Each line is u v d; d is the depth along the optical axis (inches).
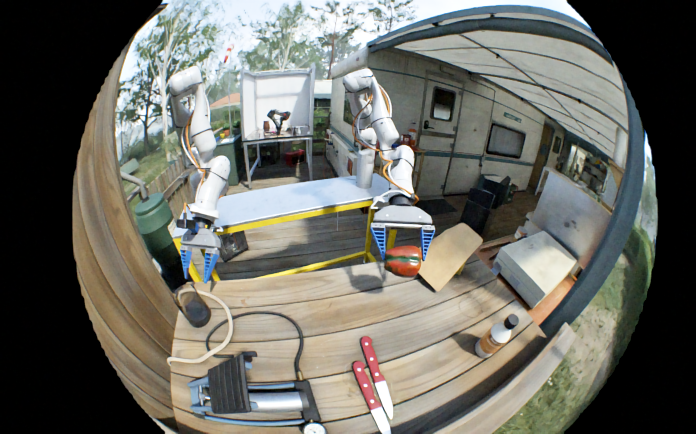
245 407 5.78
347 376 14.81
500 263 33.45
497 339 14.20
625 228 8.50
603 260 12.00
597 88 16.70
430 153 111.01
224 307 18.18
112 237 8.33
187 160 25.46
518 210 125.38
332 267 71.99
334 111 146.98
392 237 52.75
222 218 32.56
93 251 4.61
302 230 88.41
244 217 33.53
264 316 18.94
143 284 12.75
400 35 53.02
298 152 154.15
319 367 15.27
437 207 115.75
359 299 22.50
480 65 63.65
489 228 101.57
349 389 13.73
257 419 9.52
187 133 18.76
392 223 21.97
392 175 24.32
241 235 71.34
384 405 12.37
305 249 78.45
